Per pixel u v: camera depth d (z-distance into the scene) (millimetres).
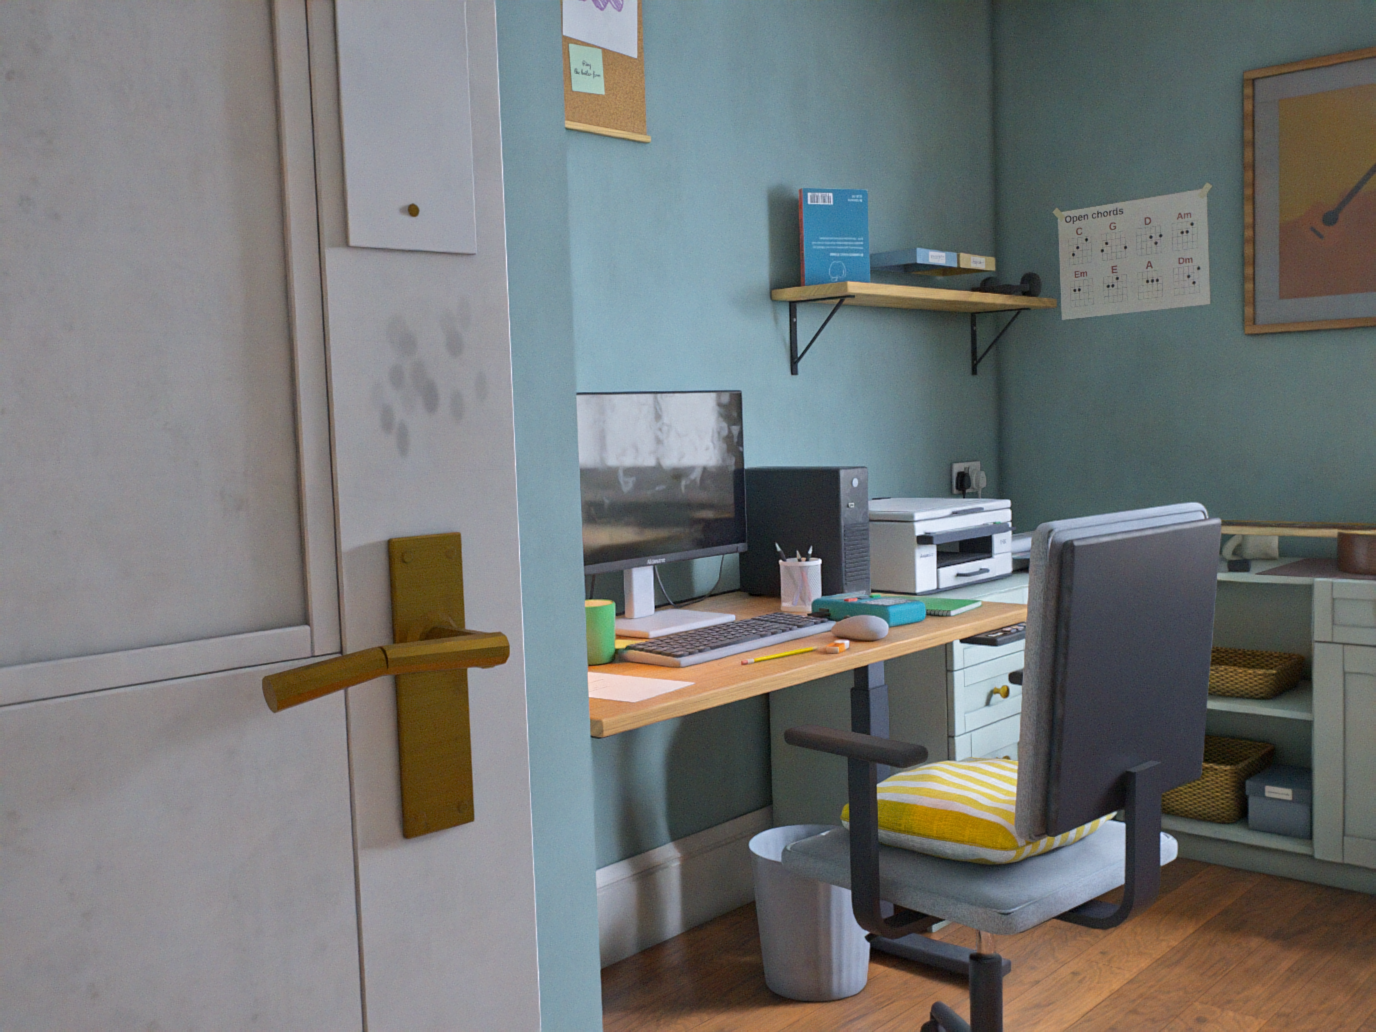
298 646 665
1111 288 3770
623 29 2820
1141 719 1923
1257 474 3548
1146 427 3736
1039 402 3943
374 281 684
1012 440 4010
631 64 2842
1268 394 3514
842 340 3443
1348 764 3055
